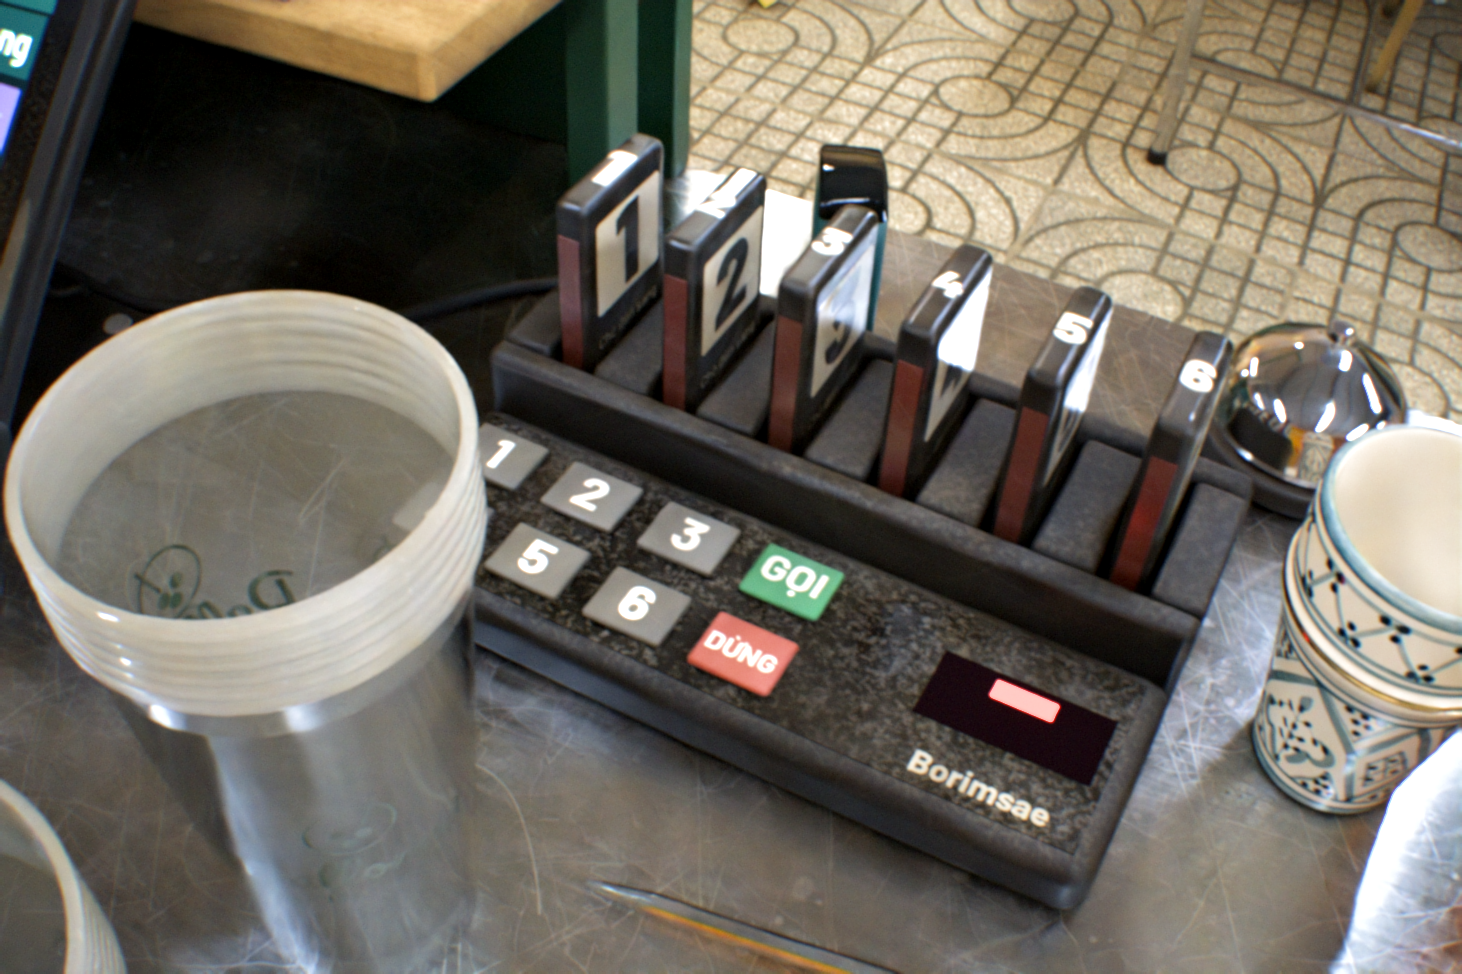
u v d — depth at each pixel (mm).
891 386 446
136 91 703
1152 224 2248
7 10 431
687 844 429
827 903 418
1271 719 441
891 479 469
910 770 418
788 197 657
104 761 433
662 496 487
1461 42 2807
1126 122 2456
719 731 431
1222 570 452
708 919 403
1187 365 423
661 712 439
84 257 607
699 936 408
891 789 415
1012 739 427
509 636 453
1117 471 479
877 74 2512
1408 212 2333
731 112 2400
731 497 490
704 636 444
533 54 648
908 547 464
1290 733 431
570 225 465
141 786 428
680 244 450
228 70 719
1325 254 2227
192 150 667
